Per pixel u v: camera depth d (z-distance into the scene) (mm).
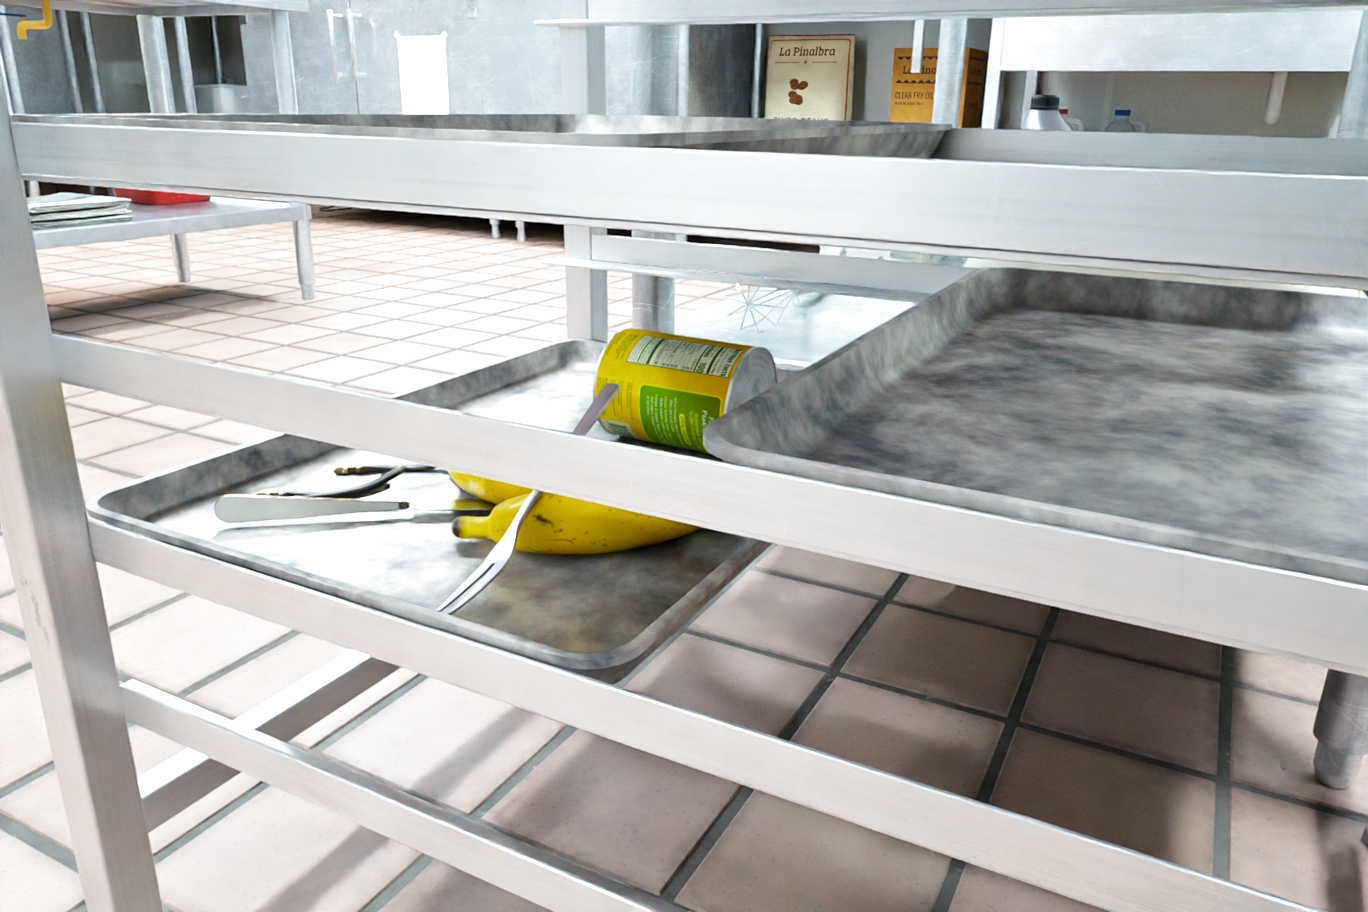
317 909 638
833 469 305
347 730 822
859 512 299
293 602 441
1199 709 868
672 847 697
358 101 3755
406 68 3607
